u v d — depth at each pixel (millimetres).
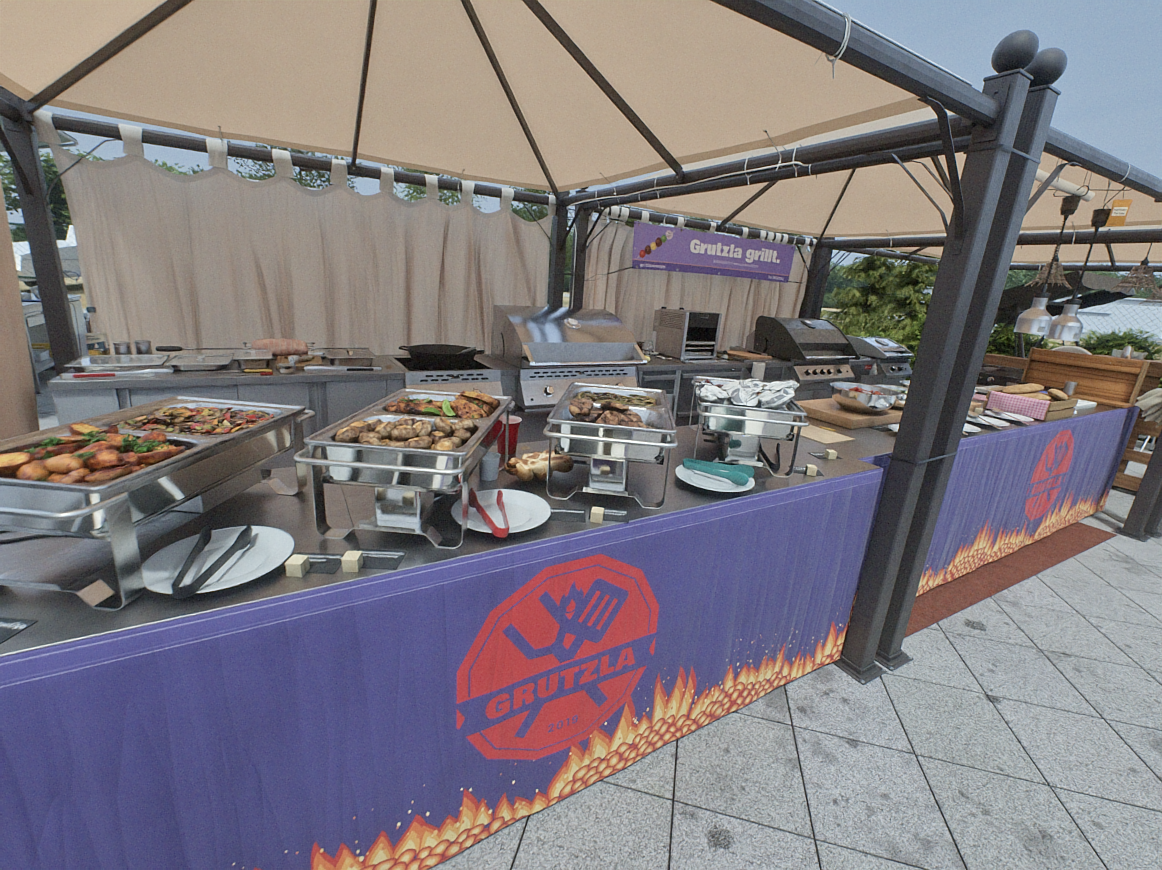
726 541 1546
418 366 3425
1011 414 3007
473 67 2710
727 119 2195
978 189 1605
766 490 1604
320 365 2845
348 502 1316
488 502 1355
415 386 2970
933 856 1419
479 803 1309
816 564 1845
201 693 900
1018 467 2868
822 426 2463
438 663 1133
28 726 786
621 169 3060
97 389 2314
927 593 2709
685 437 2113
